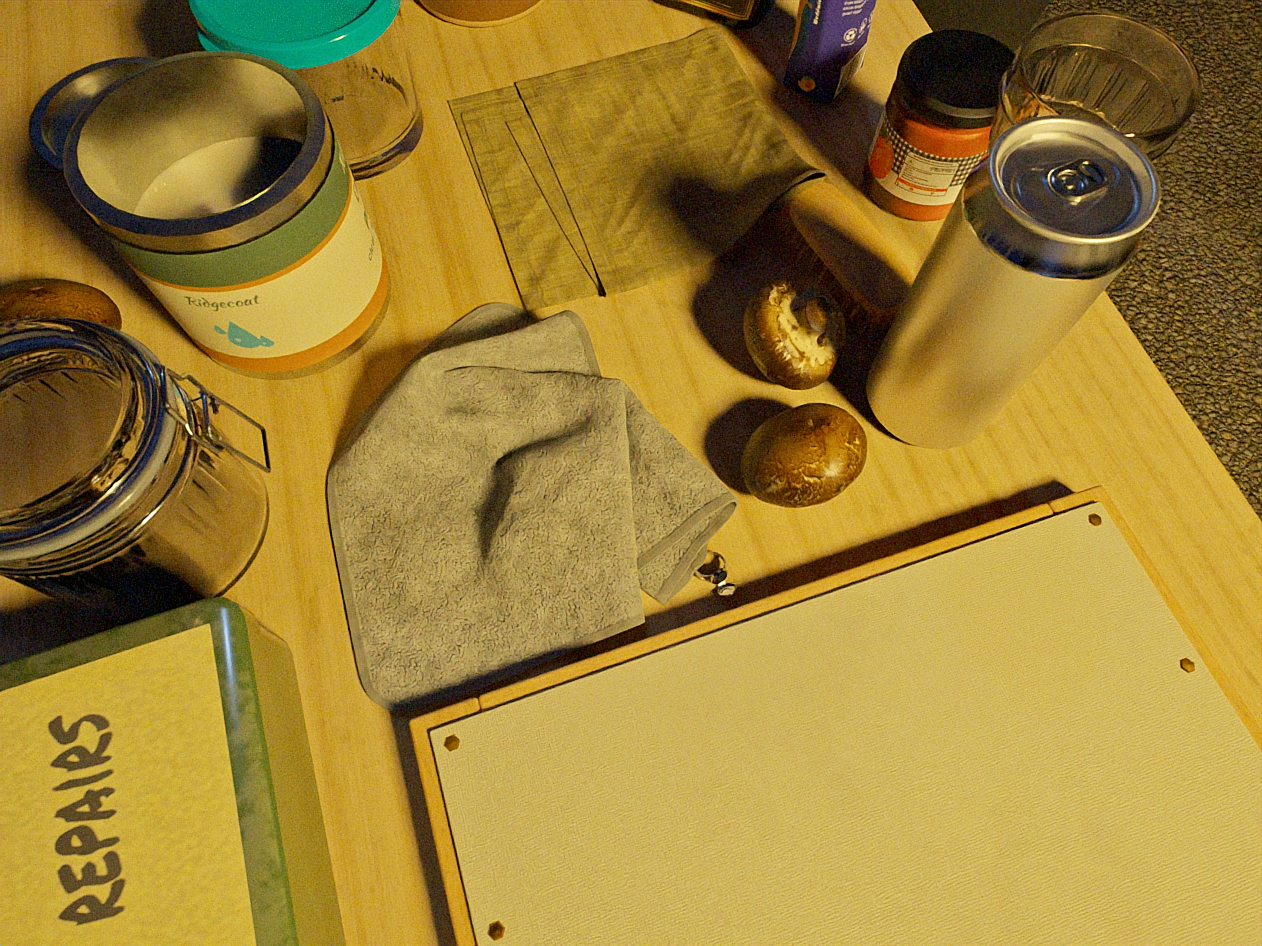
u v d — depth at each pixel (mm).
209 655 313
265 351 407
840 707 348
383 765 355
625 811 330
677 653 357
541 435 413
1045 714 349
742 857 324
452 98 525
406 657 372
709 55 537
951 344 345
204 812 290
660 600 385
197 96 395
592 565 373
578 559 374
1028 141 306
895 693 351
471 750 339
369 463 403
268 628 380
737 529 404
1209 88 1638
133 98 378
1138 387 442
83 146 363
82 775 295
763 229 484
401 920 331
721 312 458
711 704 348
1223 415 1326
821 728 345
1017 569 376
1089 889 321
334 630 380
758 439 392
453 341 444
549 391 418
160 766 296
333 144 370
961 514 409
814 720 346
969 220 304
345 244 390
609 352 446
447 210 486
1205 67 1662
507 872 320
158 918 277
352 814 347
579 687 350
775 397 436
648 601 388
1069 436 429
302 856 309
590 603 371
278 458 416
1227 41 1695
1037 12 1226
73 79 515
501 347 408
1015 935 314
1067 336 455
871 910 317
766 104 527
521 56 542
